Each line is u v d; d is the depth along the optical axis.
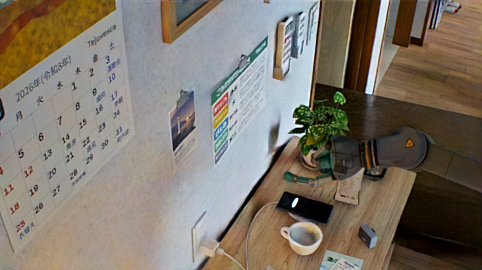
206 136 1.340
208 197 1.465
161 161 1.169
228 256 1.469
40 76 0.757
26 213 0.809
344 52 2.971
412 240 2.796
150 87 1.043
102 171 0.978
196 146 1.288
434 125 2.779
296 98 1.935
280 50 1.587
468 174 1.116
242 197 1.717
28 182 0.795
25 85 0.736
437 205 2.754
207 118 1.316
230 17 1.267
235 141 1.525
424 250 2.747
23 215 0.804
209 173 1.424
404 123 2.786
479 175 1.109
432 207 2.743
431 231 2.622
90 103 0.879
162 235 1.277
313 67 2.008
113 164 1.004
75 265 0.983
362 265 1.549
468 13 4.761
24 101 0.743
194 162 1.321
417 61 4.115
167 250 1.326
